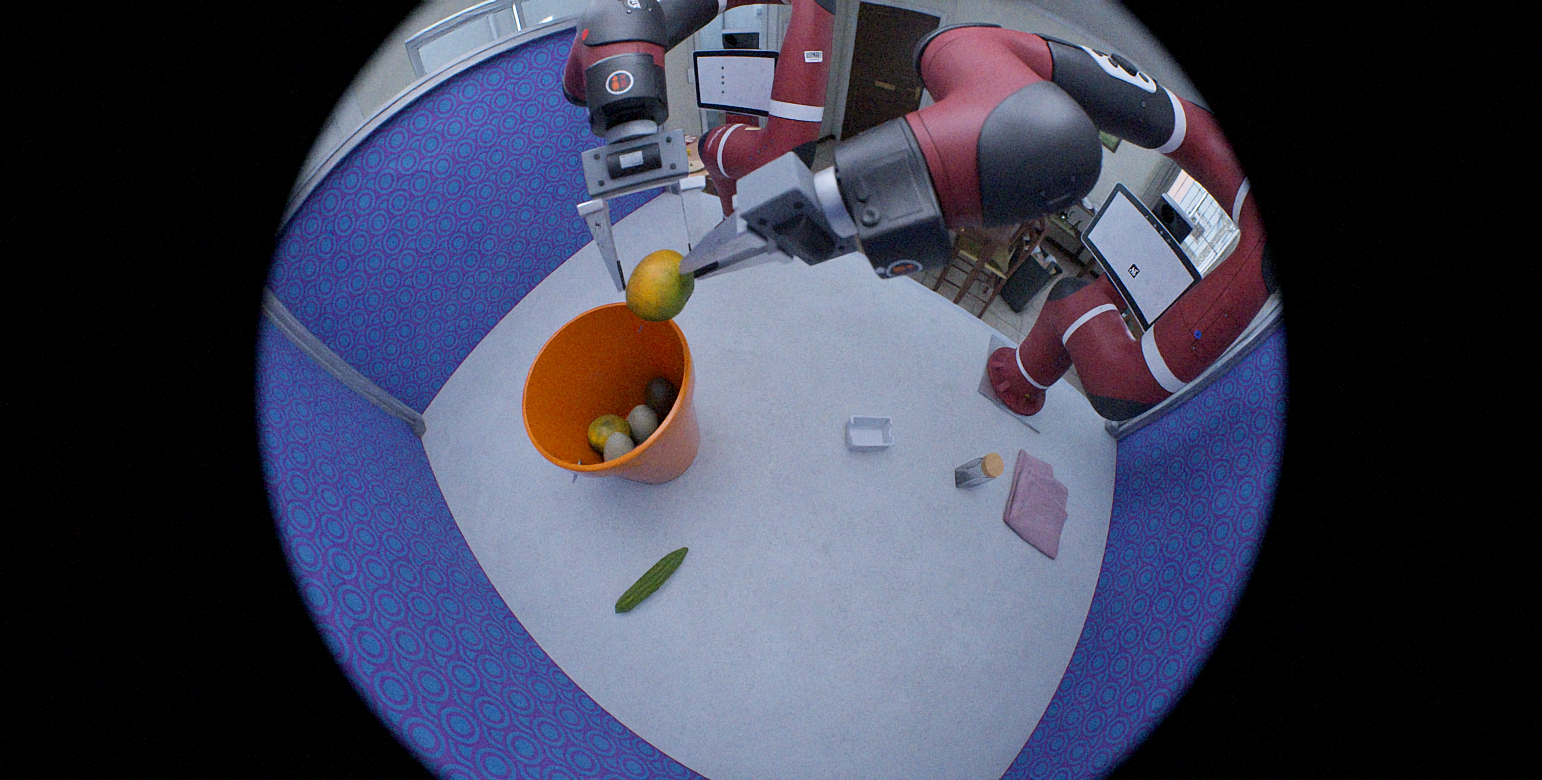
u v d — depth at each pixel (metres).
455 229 0.509
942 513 0.566
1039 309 2.157
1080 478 0.583
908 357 0.743
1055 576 0.472
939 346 0.763
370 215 0.264
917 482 0.598
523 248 0.738
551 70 0.445
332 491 0.165
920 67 0.160
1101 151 0.085
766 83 0.481
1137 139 0.115
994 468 0.490
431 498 0.462
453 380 0.680
